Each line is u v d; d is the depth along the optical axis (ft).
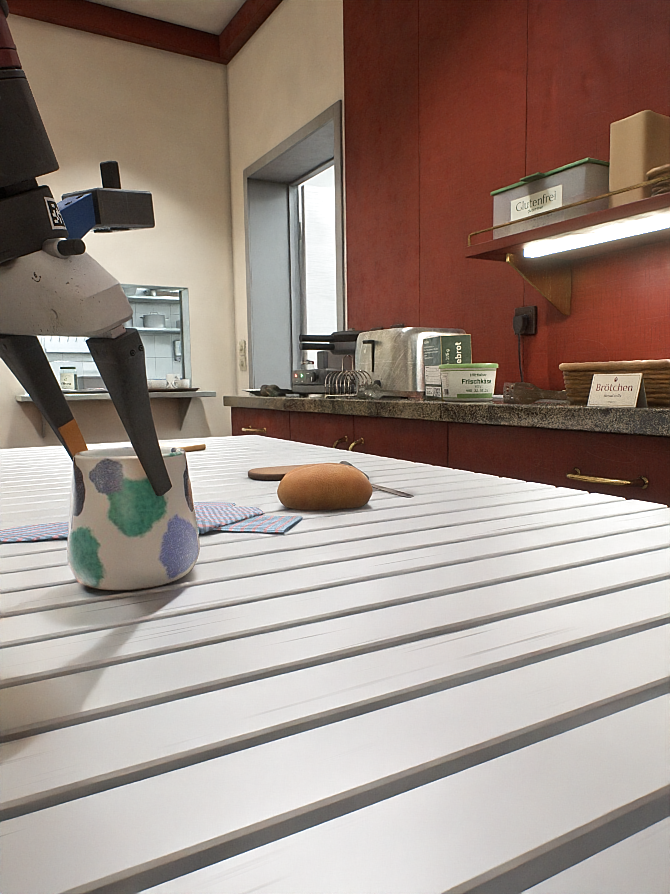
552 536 1.928
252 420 7.717
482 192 6.938
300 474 2.374
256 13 10.812
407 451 5.126
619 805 0.715
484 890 0.616
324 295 12.854
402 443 5.176
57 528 2.081
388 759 0.808
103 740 0.862
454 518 2.199
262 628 1.253
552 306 6.241
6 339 1.439
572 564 1.649
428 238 7.749
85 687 1.013
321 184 13.778
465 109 7.076
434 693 0.976
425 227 7.783
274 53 10.834
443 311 7.602
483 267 6.997
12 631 1.249
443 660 1.090
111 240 11.770
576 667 1.056
